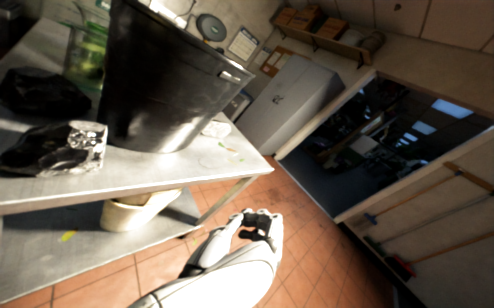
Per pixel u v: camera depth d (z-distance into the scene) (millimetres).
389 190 1606
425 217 1439
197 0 2005
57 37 590
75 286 558
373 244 1572
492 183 1249
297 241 1298
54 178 234
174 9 1975
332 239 1571
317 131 6556
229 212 1174
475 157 1315
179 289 98
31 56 427
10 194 197
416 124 4384
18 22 1480
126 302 588
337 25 1858
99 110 304
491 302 1182
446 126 3295
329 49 2128
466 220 1300
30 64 400
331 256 1366
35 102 283
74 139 225
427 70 1561
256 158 645
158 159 368
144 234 659
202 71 266
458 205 1335
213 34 2278
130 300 597
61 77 309
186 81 269
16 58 391
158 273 699
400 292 1460
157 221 726
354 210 1761
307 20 2082
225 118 840
